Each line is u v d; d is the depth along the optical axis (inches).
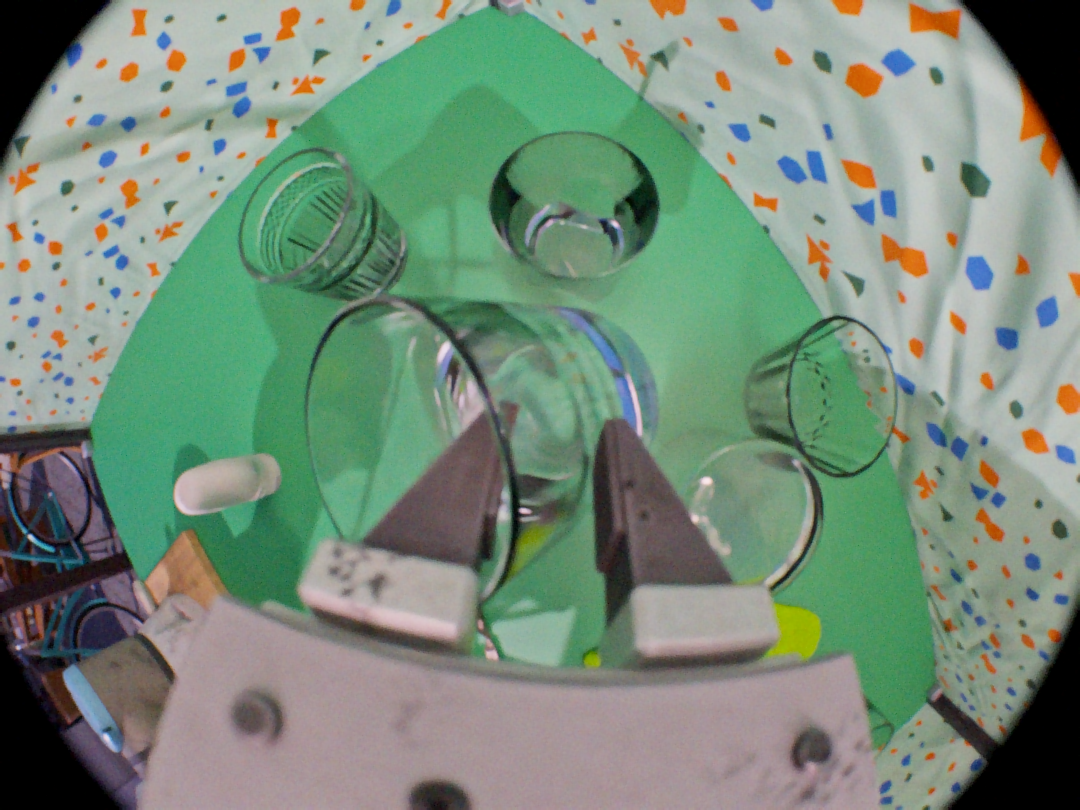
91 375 11.56
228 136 9.53
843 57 3.72
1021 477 3.95
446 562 2.22
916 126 3.40
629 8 7.18
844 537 10.04
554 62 10.73
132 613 48.55
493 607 11.07
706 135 9.42
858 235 6.77
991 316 3.91
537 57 10.78
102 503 52.86
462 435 3.20
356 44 9.70
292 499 11.65
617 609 2.47
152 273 11.49
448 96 11.07
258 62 7.70
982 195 2.86
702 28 6.04
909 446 8.56
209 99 7.52
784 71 5.27
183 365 12.17
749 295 10.33
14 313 5.10
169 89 5.88
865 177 5.46
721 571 2.34
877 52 2.97
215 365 11.96
